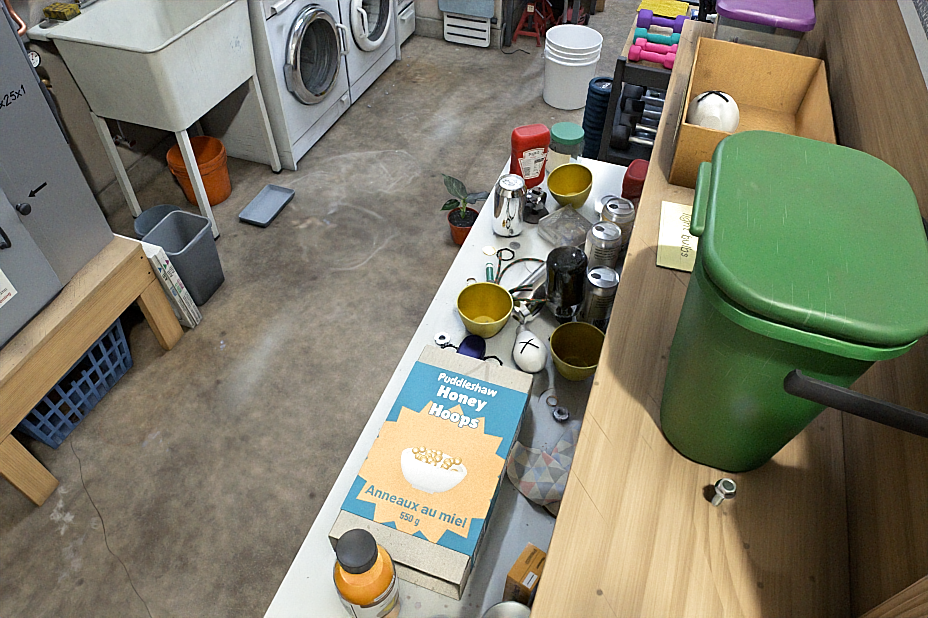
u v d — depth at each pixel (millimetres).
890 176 360
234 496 1850
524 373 987
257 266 2531
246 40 2438
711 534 394
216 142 2770
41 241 1683
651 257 574
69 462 1911
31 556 1703
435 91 3532
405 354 1097
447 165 3032
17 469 1691
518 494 919
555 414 1006
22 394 1650
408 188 2901
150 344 2244
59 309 1743
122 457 1929
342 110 3308
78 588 1648
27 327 1694
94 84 2202
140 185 2874
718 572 378
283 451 1957
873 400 294
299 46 2677
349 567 634
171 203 2809
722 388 358
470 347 1072
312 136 3084
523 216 1287
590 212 1375
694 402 386
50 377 1731
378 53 3526
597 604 365
